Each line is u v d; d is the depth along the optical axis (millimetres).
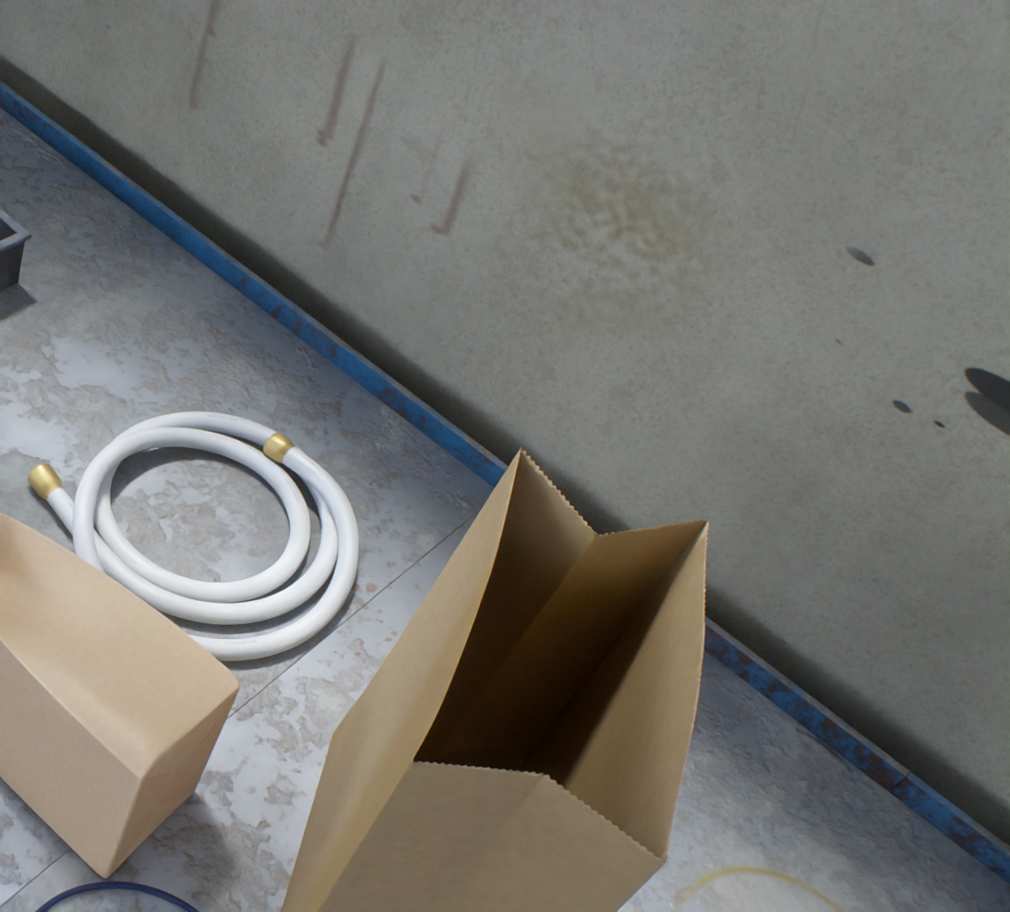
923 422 1034
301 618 1169
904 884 1106
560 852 741
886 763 1142
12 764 1036
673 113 1050
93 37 1465
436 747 1044
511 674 962
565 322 1219
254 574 1209
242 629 1174
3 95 1529
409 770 716
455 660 767
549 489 840
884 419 1054
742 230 1059
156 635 972
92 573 1001
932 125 926
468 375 1331
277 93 1322
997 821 1163
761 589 1214
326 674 1157
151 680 944
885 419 1054
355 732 1032
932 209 953
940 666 1127
